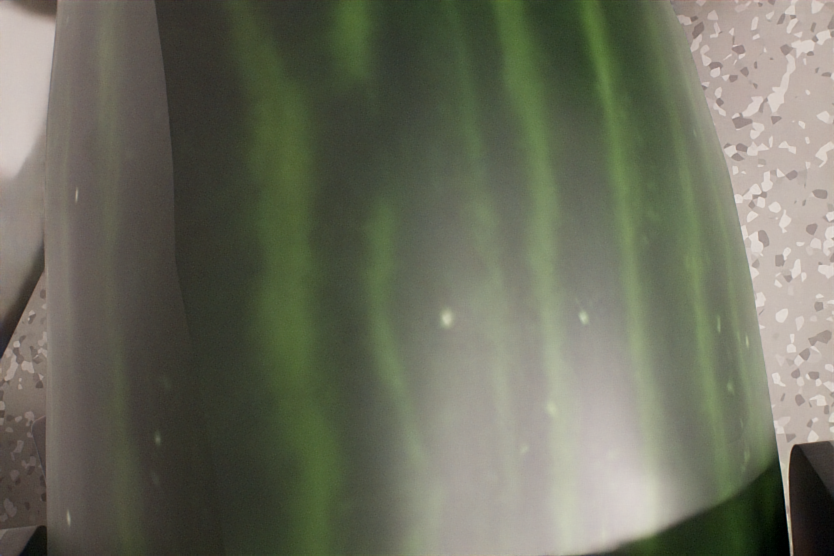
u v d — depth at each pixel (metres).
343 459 0.077
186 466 0.079
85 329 0.085
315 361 0.078
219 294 0.080
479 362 0.079
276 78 0.081
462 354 0.079
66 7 0.094
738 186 0.423
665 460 0.083
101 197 0.086
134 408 0.081
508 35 0.084
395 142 0.080
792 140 0.419
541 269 0.081
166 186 0.082
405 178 0.080
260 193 0.080
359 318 0.078
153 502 0.080
